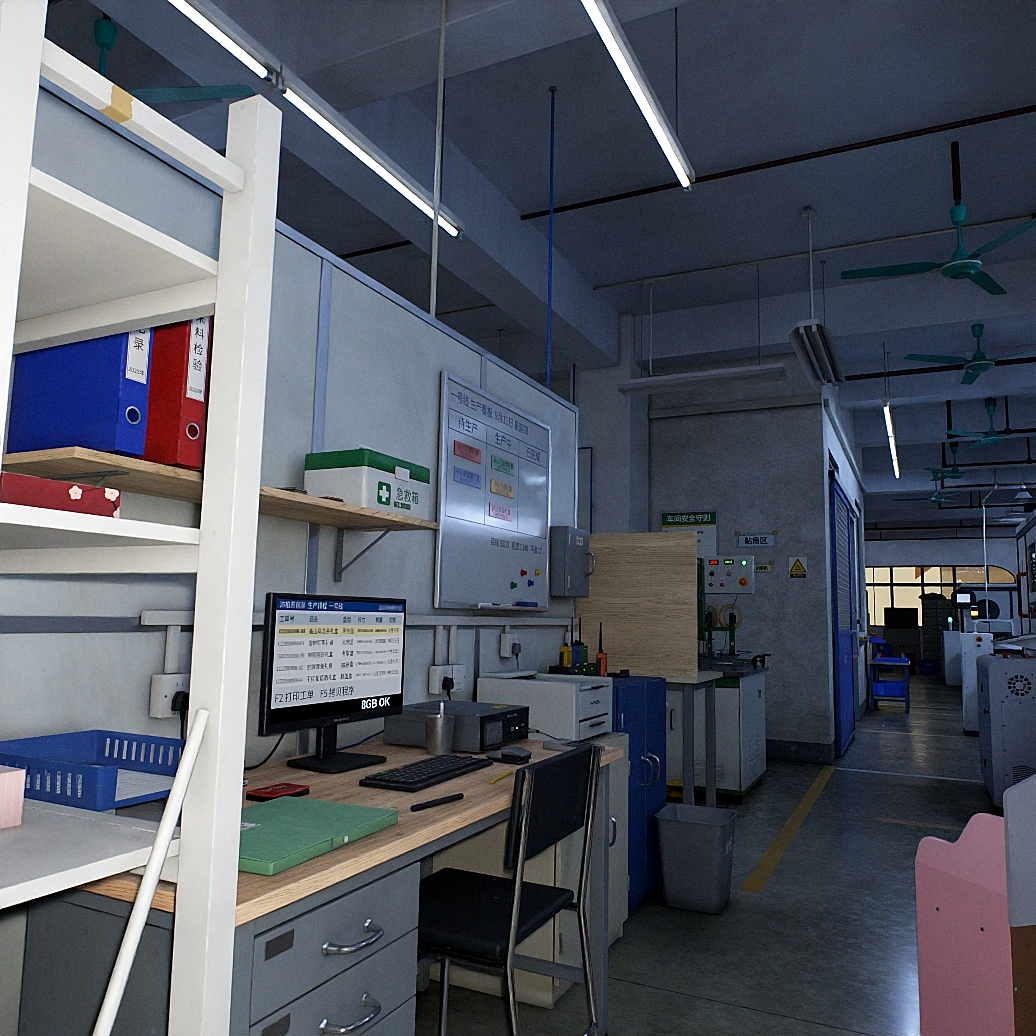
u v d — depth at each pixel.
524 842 1.636
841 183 4.907
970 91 4.030
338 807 1.432
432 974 2.505
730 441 7.076
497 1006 2.341
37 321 1.125
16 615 1.453
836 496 7.325
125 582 1.656
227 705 0.898
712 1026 2.249
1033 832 1.862
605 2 2.400
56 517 0.781
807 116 4.263
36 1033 1.227
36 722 1.479
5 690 1.430
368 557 2.390
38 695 1.484
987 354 7.776
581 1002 2.376
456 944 1.676
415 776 1.734
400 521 2.097
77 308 1.089
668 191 5.045
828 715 6.479
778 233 5.560
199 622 0.919
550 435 3.559
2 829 0.914
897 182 4.881
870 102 4.135
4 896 0.724
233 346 0.945
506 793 1.671
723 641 6.905
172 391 1.449
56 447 1.379
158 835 0.842
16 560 1.084
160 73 3.808
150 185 1.743
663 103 4.182
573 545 3.580
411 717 2.223
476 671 2.936
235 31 2.543
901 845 4.131
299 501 1.757
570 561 3.543
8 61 0.701
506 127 4.418
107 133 1.652
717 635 6.933
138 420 1.352
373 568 2.410
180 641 1.774
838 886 3.469
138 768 1.496
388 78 3.414
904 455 11.845
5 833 0.898
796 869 3.698
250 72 3.296
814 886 3.464
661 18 3.588
